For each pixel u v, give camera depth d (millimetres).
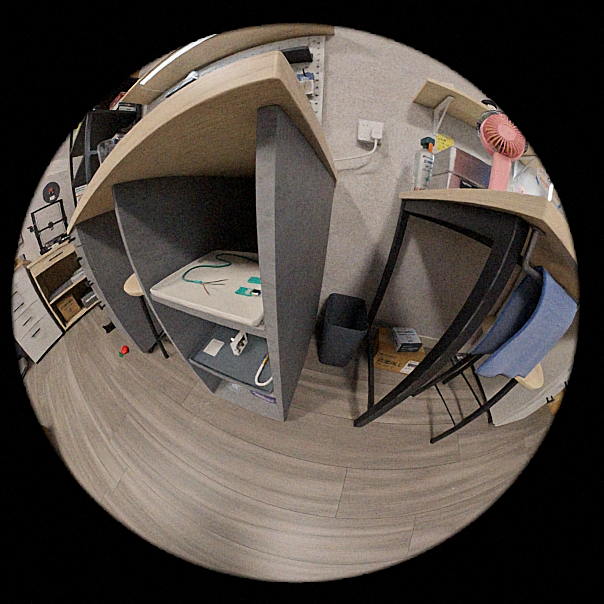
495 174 92
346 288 749
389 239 562
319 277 556
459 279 529
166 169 161
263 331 201
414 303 679
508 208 64
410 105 215
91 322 743
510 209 62
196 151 127
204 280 290
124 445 270
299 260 216
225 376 353
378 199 489
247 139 120
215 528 147
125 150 60
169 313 314
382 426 472
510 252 81
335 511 232
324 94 280
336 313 781
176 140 82
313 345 815
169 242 274
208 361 392
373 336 854
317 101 297
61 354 410
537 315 63
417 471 293
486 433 291
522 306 106
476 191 109
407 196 368
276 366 233
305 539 150
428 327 723
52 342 398
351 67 166
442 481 220
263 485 309
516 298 107
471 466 209
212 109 52
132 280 425
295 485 316
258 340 468
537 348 74
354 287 734
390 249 583
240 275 308
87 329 676
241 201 474
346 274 709
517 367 106
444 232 458
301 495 286
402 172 397
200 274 311
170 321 320
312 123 94
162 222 241
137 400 449
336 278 735
